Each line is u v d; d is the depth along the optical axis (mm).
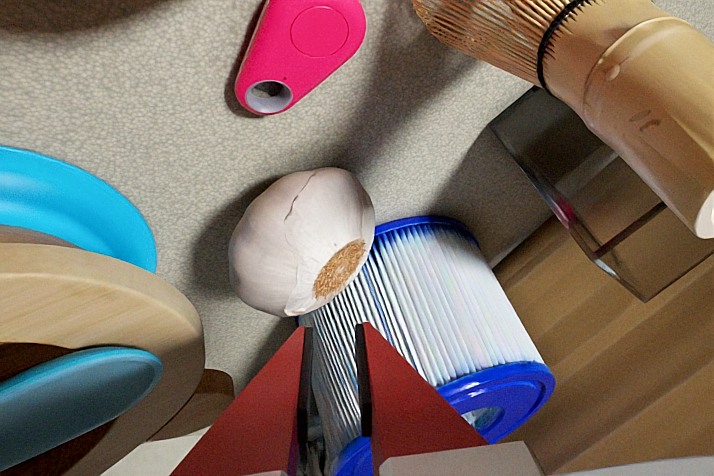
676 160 89
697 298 227
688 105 89
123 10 131
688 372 217
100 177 160
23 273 108
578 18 112
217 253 204
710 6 227
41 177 149
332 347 207
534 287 282
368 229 183
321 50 150
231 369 263
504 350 198
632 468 62
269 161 184
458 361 189
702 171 84
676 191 90
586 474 60
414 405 93
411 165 216
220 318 232
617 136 103
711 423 205
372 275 217
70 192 156
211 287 215
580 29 111
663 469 62
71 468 161
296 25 142
